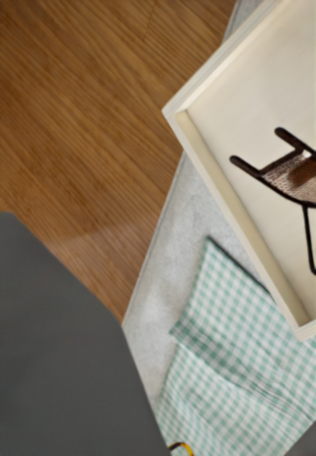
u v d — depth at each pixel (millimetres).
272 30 514
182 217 786
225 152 585
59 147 1994
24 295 103
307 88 510
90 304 105
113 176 1872
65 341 98
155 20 1587
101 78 1777
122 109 1762
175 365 875
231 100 562
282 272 584
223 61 537
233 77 553
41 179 2108
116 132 1806
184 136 592
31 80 1983
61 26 1818
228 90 561
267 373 767
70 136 1943
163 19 1570
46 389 91
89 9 1724
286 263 579
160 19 1576
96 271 2068
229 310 776
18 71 2012
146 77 1667
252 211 586
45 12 1845
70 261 2145
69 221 2079
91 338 100
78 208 2027
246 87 548
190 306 818
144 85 1681
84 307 104
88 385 93
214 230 757
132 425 90
